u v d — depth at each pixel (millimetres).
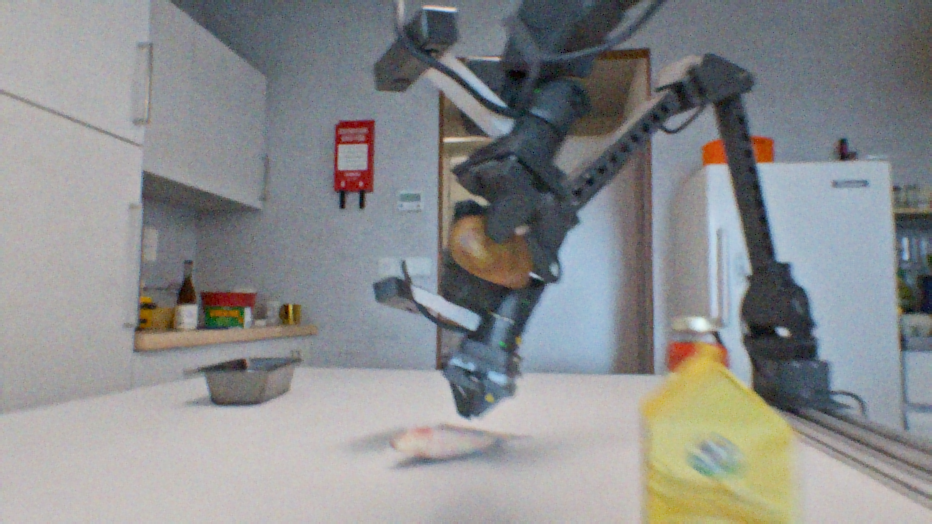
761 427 359
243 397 1081
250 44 3004
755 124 2629
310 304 2857
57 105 1410
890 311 1919
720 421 364
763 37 2652
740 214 1028
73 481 610
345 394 1244
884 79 2567
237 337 2131
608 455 740
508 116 560
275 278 2892
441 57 528
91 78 1512
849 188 1964
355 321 2819
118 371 1601
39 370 1359
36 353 1351
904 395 1950
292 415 996
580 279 3904
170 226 2773
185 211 2884
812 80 2609
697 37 2693
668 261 2637
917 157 2525
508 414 1023
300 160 2919
